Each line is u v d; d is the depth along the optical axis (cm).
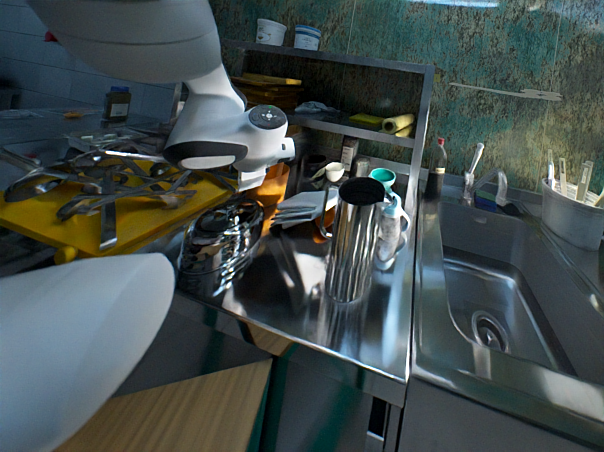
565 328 51.3
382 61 72.4
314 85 111.4
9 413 9.7
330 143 108.4
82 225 44.2
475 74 97.8
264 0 118.9
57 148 76.0
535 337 56.7
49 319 11.4
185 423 26.0
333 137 108.3
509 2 96.6
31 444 10.0
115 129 90.1
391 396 29.2
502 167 94.1
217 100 35.9
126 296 13.5
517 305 65.1
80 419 11.3
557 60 92.2
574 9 92.0
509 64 95.5
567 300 52.2
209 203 58.4
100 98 136.7
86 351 11.5
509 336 56.1
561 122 90.9
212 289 37.2
